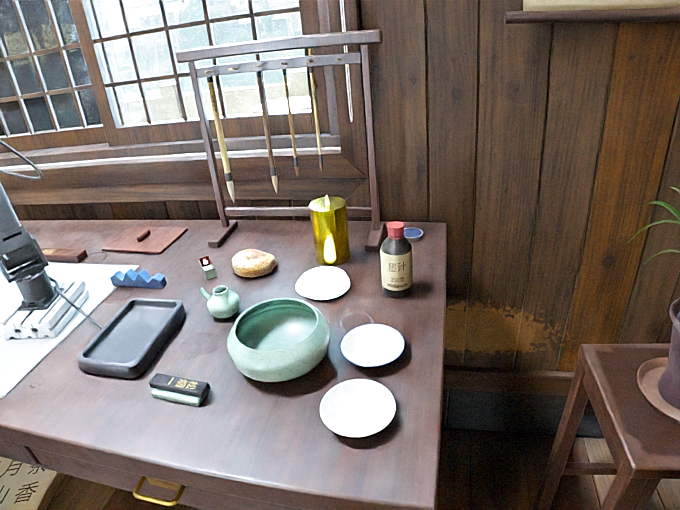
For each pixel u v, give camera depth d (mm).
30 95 1287
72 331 808
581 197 984
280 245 1035
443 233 1013
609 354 836
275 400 622
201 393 615
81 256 1062
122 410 624
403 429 558
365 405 593
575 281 1103
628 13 754
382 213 1123
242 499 596
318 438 558
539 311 1160
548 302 1140
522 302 1159
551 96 893
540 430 1376
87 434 587
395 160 1047
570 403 926
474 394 1357
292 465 526
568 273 1086
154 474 560
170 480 557
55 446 596
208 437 572
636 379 771
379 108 994
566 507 1160
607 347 855
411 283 806
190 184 1184
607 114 881
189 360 712
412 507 465
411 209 1100
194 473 531
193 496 627
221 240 1061
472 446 1384
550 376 1235
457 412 1412
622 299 1084
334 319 774
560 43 837
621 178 938
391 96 974
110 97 1188
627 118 874
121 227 1229
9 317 794
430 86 944
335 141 1086
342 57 845
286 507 580
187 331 780
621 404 727
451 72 919
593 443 1327
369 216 1007
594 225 1008
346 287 842
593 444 1323
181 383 634
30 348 766
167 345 750
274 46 859
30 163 886
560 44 838
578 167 953
